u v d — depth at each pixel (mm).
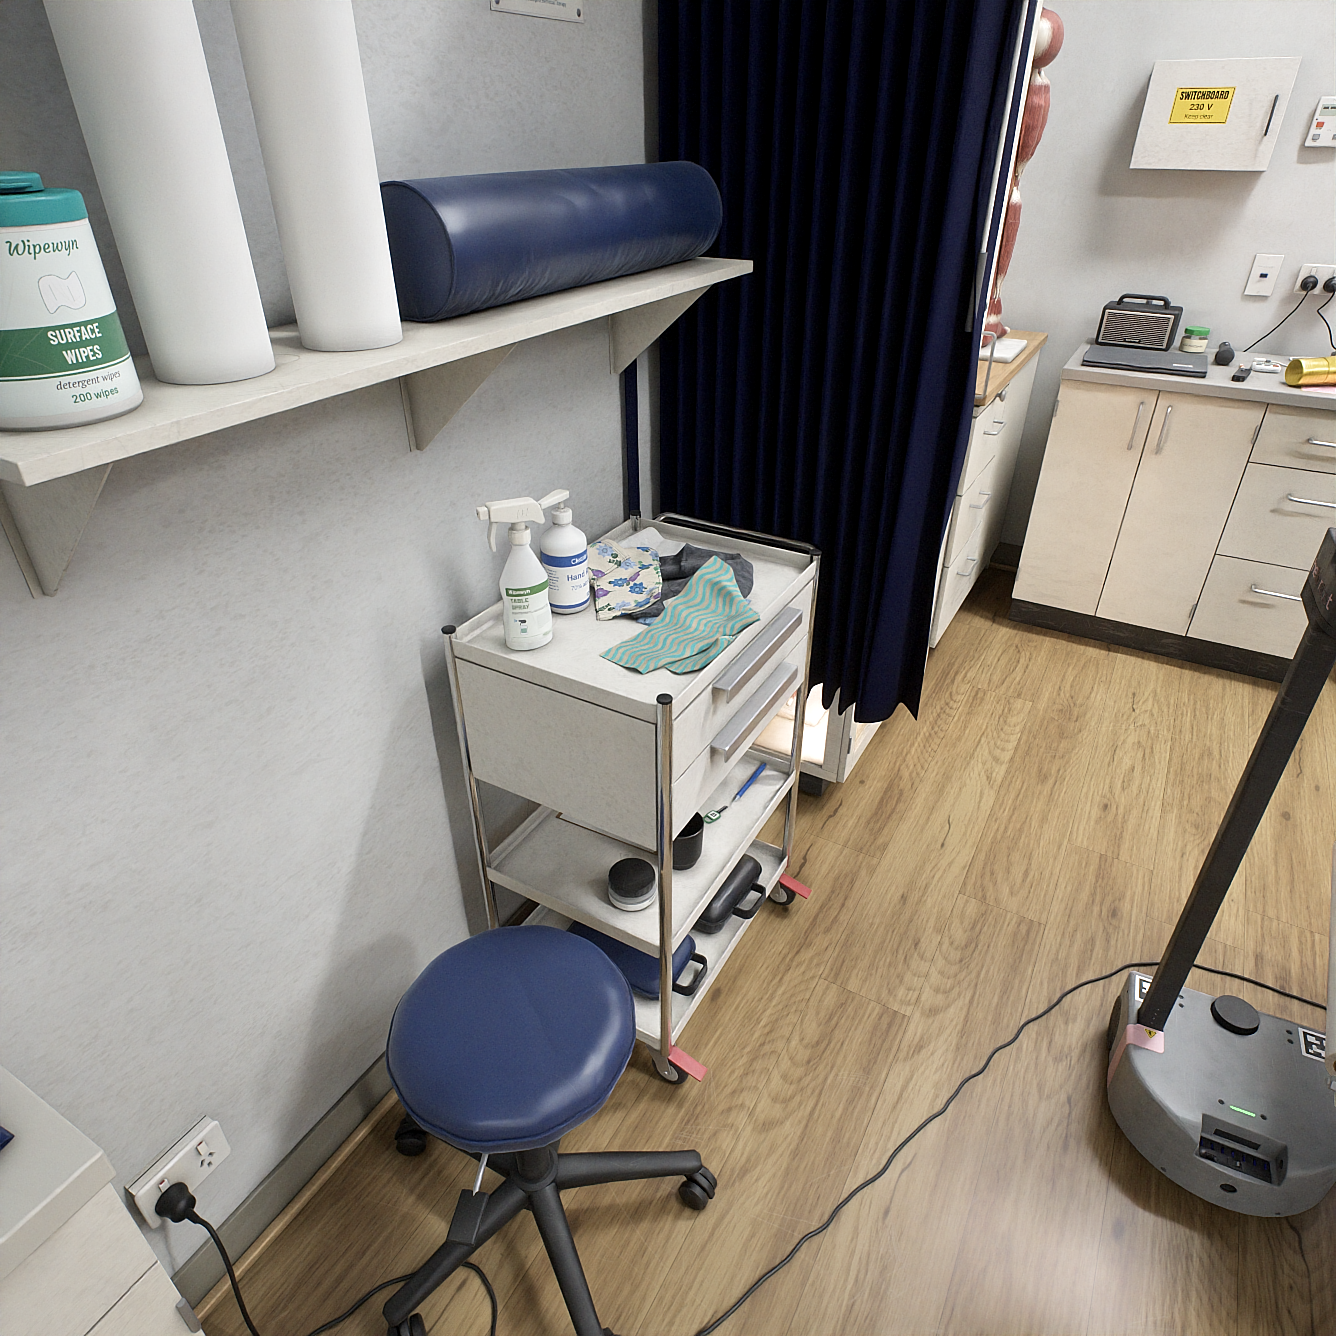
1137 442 2617
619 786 1287
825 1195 1460
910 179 1365
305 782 1239
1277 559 2574
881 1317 1311
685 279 1318
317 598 1172
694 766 1311
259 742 1151
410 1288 1257
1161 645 2919
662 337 1692
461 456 1342
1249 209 2636
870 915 1974
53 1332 657
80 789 957
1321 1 2366
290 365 852
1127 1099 1503
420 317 1028
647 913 1515
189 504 980
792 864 2110
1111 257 2863
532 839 1672
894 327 1485
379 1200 1453
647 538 1662
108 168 702
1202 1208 1442
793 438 1715
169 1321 759
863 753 2481
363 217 856
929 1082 1631
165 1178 1165
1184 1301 1328
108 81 668
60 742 925
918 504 1617
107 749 972
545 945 1256
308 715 1212
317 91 789
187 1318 770
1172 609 2784
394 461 1227
